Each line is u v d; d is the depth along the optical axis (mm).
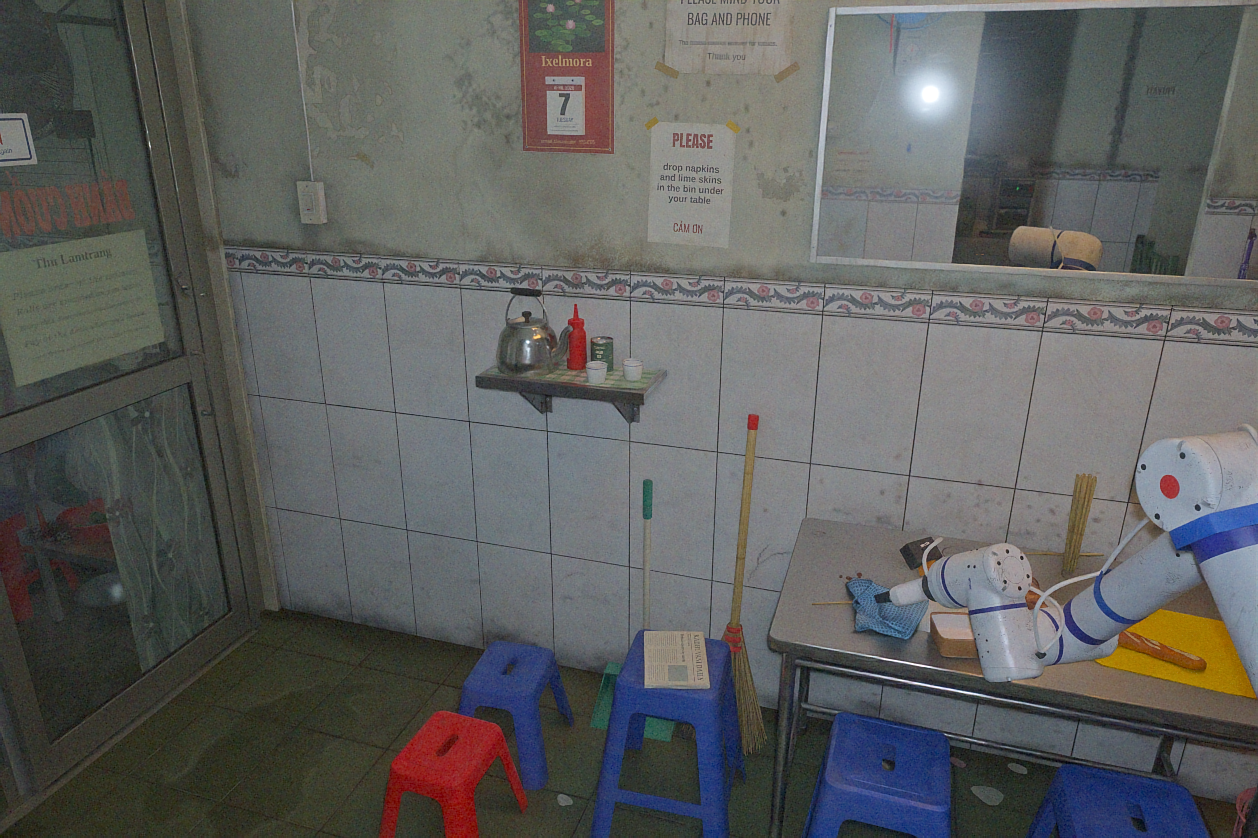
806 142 2015
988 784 2287
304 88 2364
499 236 2332
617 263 2255
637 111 2110
